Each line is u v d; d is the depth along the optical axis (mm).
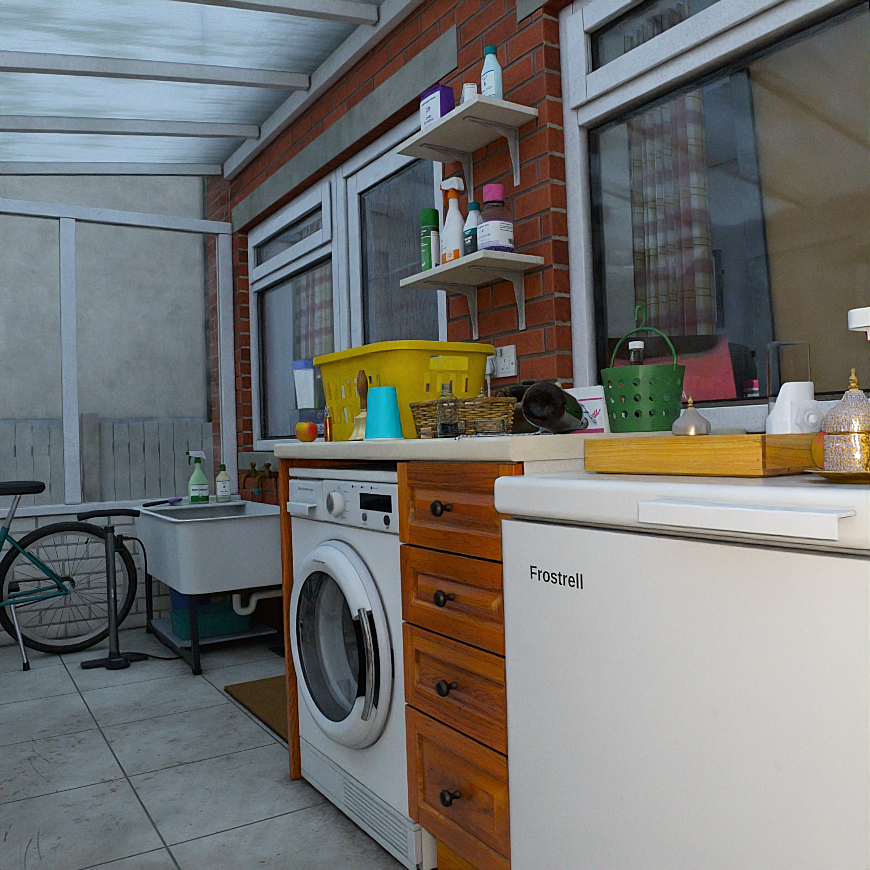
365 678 1680
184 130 3505
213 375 4558
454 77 2397
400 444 1516
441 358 2093
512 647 1158
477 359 1858
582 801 1034
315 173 3293
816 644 747
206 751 2284
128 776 2114
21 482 3229
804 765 758
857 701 712
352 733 1682
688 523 832
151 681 2987
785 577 775
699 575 867
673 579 898
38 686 2936
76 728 2484
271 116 3577
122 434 5560
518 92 2129
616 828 980
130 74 2810
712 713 853
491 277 2209
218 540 3106
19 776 2109
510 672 1163
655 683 923
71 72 2712
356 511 1727
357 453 1672
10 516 3218
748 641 813
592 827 1018
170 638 3396
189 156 4461
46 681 3000
